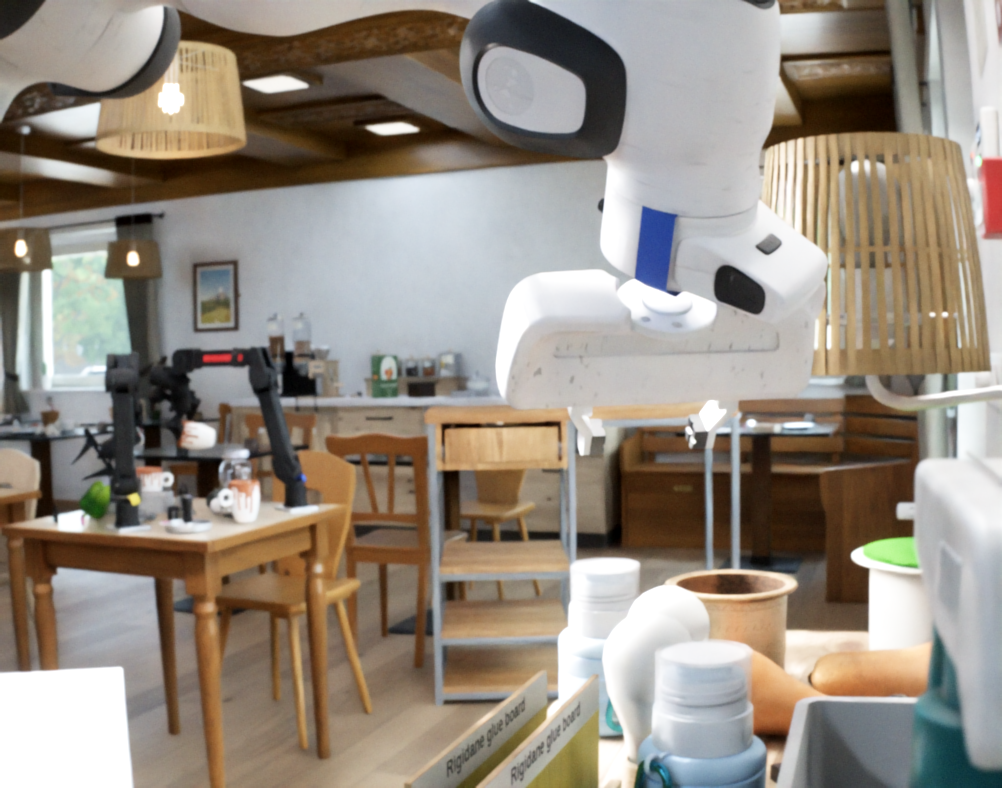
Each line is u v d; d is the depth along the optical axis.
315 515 3.096
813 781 0.602
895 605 0.957
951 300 0.844
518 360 0.671
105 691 1.020
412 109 6.732
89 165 7.580
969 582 0.178
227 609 3.443
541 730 0.548
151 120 2.823
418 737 3.433
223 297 8.283
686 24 0.546
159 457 5.022
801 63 5.636
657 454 7.192
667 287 0.631
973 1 1.600
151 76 0.833
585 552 6.654
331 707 3.745
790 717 0.804
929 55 3.890
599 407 3.844
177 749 3.293
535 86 0.595
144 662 4.289
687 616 0.753
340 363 7.972
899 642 0.954
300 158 7.691
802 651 1.071
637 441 7.023
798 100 6.486
